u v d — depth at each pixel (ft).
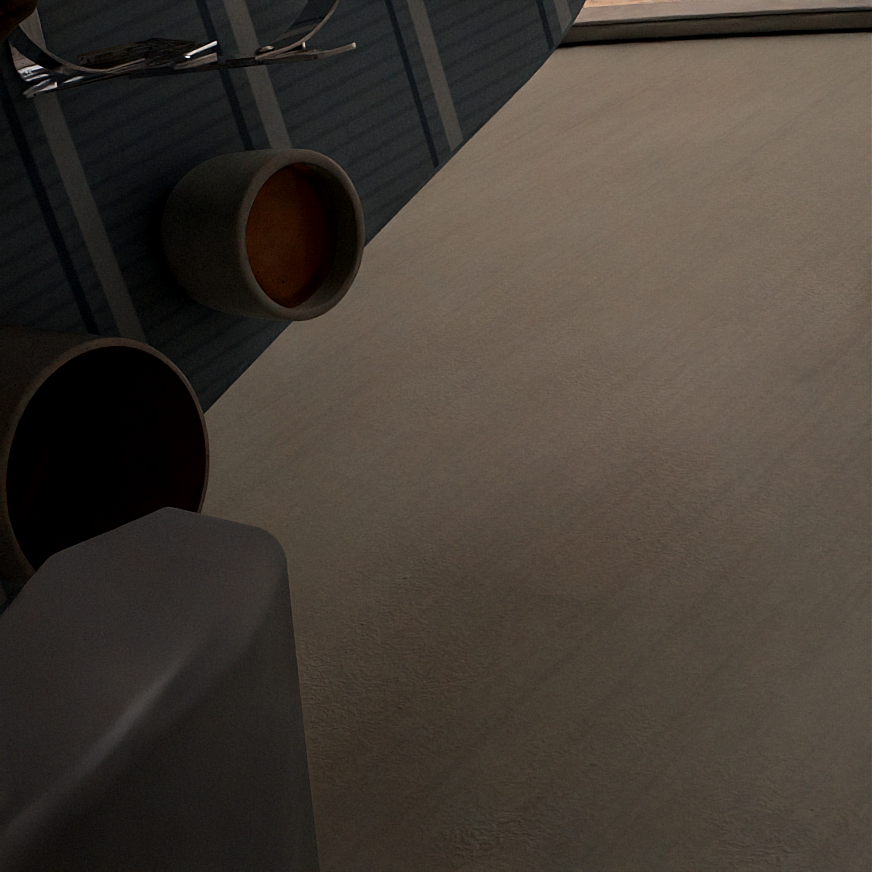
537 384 2.604
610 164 3.656
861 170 3.165
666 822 1.534
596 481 2.239
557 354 2.697
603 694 1.766
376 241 3.579
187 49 1.559
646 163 3.590
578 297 2.918
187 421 1.563
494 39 2.177
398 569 2.159
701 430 2.295
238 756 0.509
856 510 1.973
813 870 1.409
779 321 2.576
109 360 1.582
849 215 2.943
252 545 0.591
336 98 1.974
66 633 0.493
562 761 1.673
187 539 0.591
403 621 2.030
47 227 1.685
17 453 1.684
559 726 1.733
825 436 2.175
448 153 2.135
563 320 2.833
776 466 2.136
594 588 1.979
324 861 1.620
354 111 1.999
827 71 3.945
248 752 0.521
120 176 1.748
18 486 1.690
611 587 1.970
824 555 1.900
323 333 3.108
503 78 2.200
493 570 2.088
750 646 1.771
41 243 1.682
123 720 0.441
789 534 1.967
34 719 0.440
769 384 2.373
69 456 1.713
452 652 1.932
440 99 2.112
